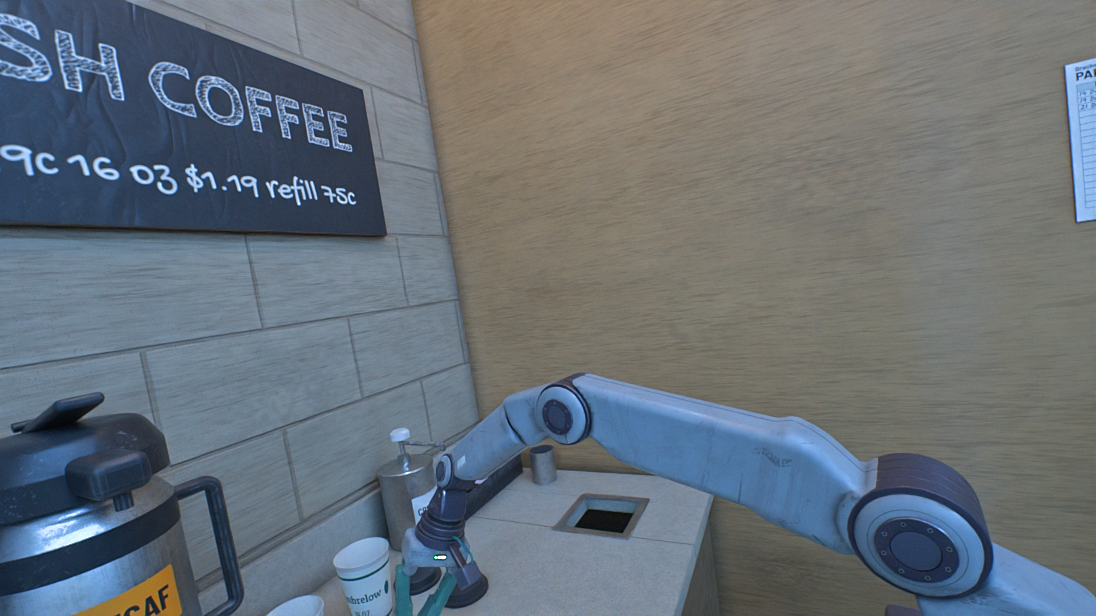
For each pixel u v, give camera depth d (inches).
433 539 24.24
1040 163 32.49
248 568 32.52
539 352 53.73
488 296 55.95
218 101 33.77
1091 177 31.27
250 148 35.58
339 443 40.92
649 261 46.45
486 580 34.37
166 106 30.74
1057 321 33.19
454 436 54.63
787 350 41.76
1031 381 34.30
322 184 41.04
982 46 33.06
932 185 35.48
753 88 40.20
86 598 16.03
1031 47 31.88
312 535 36.98
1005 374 34.95
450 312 56.25
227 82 34.47
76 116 26.55
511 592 32.97
